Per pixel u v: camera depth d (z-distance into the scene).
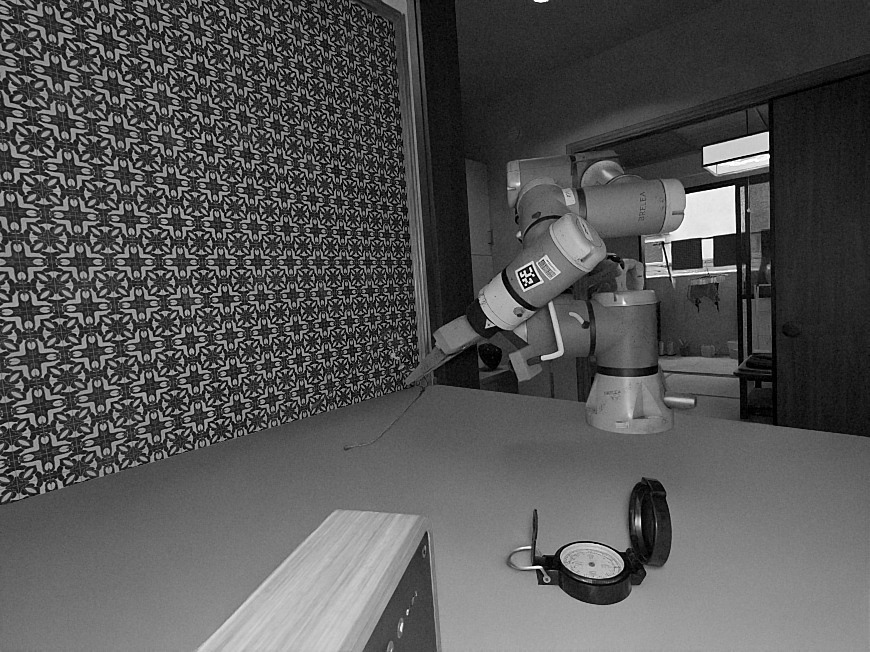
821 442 0.559
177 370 0.692
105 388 0.624
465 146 3.155
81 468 0.604
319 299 0.880
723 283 5.737
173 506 0.509
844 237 1.888
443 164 1.189
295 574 0.193
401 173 1.044
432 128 1.157
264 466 0.615
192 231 0.708
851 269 1.883
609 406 0.656
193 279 0.709
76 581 0.378
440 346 0.517
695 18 2.146
